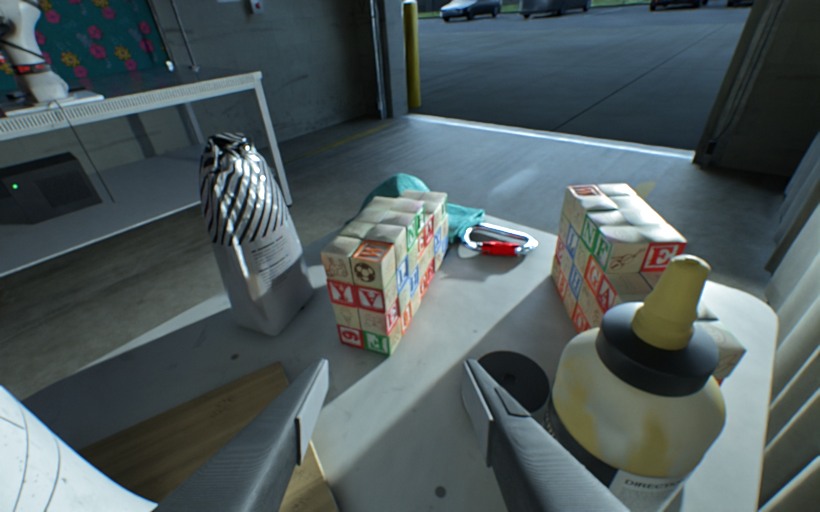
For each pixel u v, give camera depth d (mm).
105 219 1948
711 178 2315
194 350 415
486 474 283
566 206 414
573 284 399
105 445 313
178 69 2435
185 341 427
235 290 389
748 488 262
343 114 4196
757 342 365
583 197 383
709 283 440
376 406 339
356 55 4059
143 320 1606
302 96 3746
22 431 142
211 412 332
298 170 3010
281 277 403
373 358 385
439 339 400
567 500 67
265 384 353
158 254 2065
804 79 2033
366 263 323
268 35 3302
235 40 3119
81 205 2078
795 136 2156
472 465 289
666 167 2504
